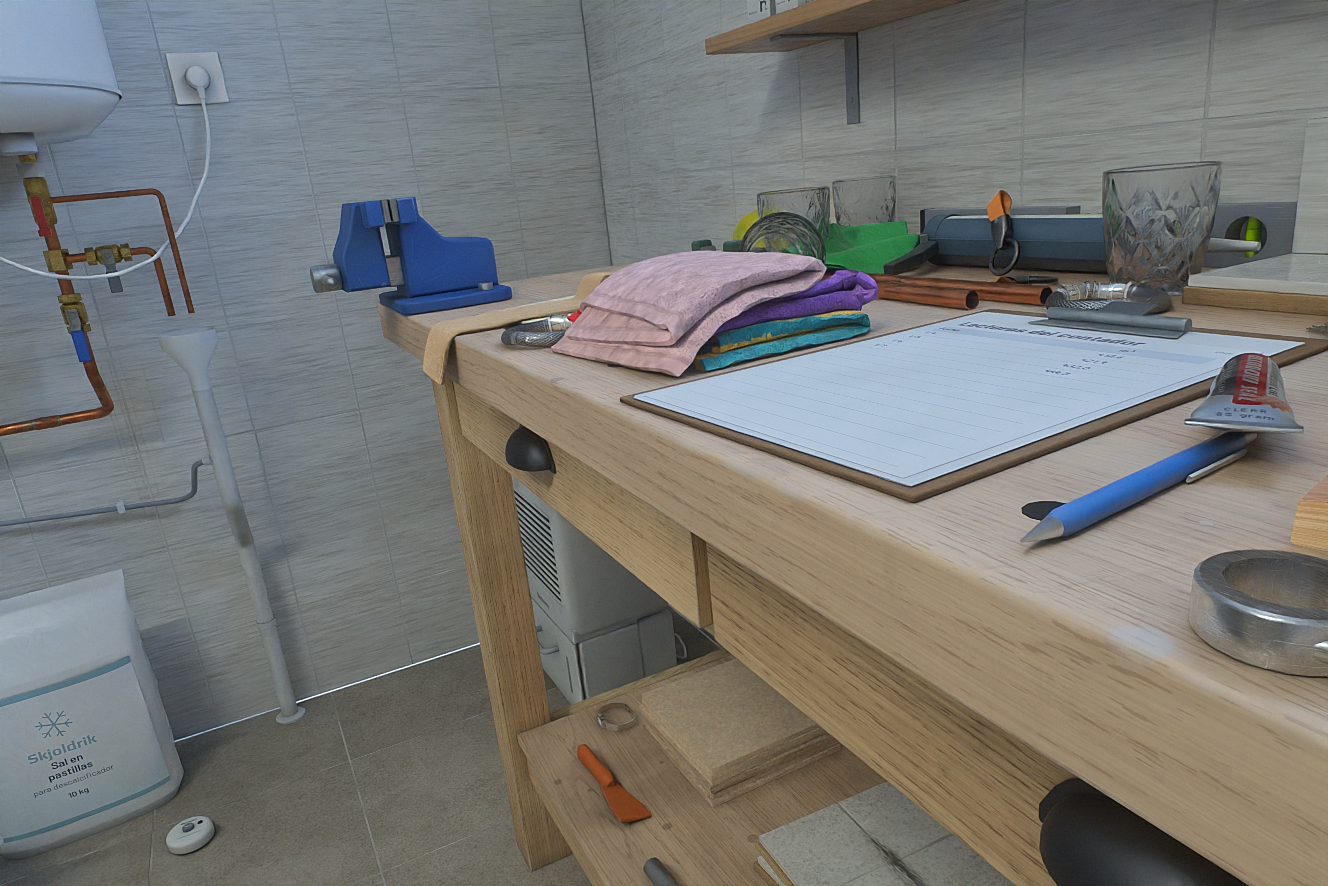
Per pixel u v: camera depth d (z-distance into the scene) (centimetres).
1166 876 27.7
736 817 107.7
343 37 164.3
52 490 159.6
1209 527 28.1
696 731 115.7
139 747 154.7
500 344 74.0
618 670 169.3
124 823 156.2
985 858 38.0
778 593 49.0
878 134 114.1
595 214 194.8
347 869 140.0
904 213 113.1
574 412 55.6
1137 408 39.4
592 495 73.3
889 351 54.9
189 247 160.7
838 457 36.7
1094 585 25.2
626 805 110.1
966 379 46.6
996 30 94.7
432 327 88.4
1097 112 86.5
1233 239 74.7
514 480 174.8
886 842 96.6
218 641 178.8
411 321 97.1
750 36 110.5
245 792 161.2
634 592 166.9
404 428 186.2
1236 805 20.5
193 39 153.8
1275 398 32.8
